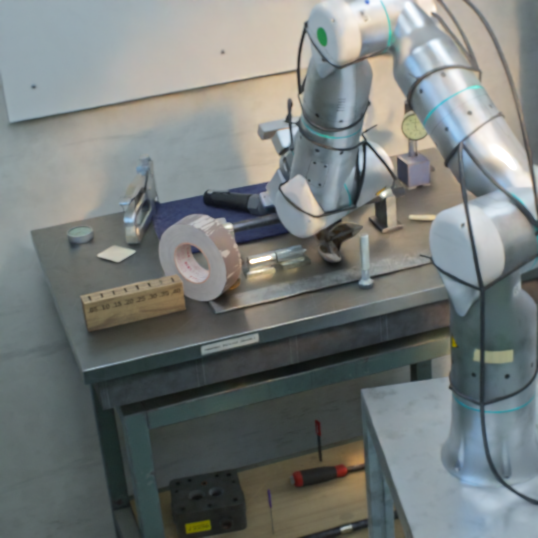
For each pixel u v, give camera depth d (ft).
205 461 9.809
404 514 5.936
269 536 8.639
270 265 7.491
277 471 9.305
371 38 6.069
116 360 6.736
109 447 8.900
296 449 10.036
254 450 9.912
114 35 8.100
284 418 9.875
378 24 6.065
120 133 8.491
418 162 8.354
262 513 8.873
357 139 6.705
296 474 9.062
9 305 8.752
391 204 7.794
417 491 6.059
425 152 8.976
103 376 6.720
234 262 7.093
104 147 8.496
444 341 7.537
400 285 7.217
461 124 5.822
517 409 5.918
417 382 6.927
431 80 5.907
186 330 6.963
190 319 7.072
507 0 8.986
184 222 7.094
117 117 8.438
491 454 6.005
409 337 7.563
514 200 5.589
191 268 7.306
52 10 7.908
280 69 8.555
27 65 8.002
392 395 6.832
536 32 9.166
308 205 6.937
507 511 5.862
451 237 5.581
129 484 9.677
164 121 8.554
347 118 6.509
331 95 6.392
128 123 8.480
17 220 8.515
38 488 9.437
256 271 7.461
